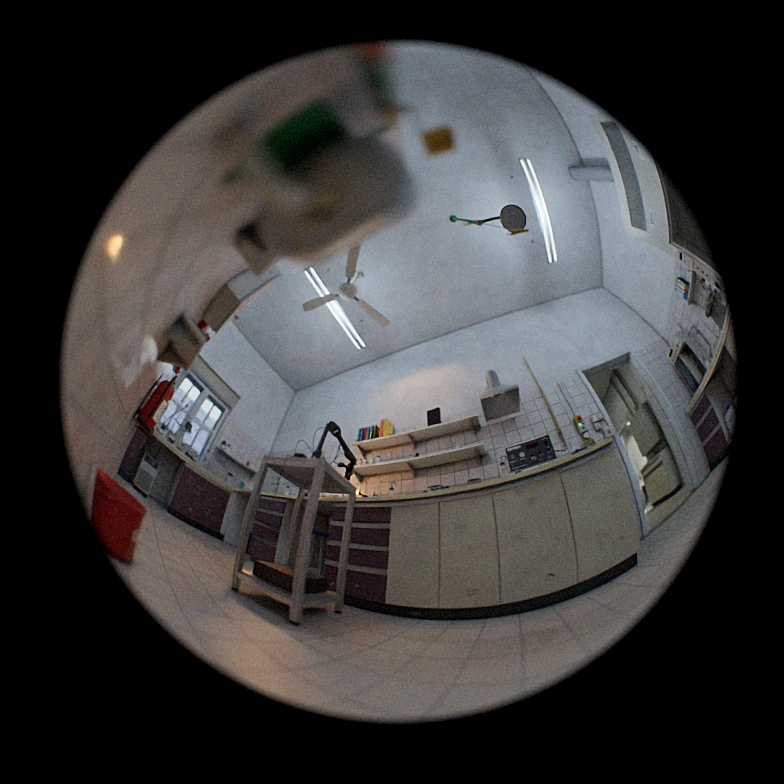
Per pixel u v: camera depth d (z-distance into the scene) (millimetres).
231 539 1773
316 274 2556
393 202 261
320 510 1999
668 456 1162
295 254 307
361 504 1457
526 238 2393
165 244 149
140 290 160
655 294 1201
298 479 1360
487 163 1674
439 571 906
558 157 1213
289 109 75
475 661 200
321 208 237
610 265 2040
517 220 1209
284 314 3565
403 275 3064
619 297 2153
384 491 2228
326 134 183
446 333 3755
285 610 533
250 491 2072
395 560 1052
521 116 854
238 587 522
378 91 82
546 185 1673
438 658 261
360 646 348
